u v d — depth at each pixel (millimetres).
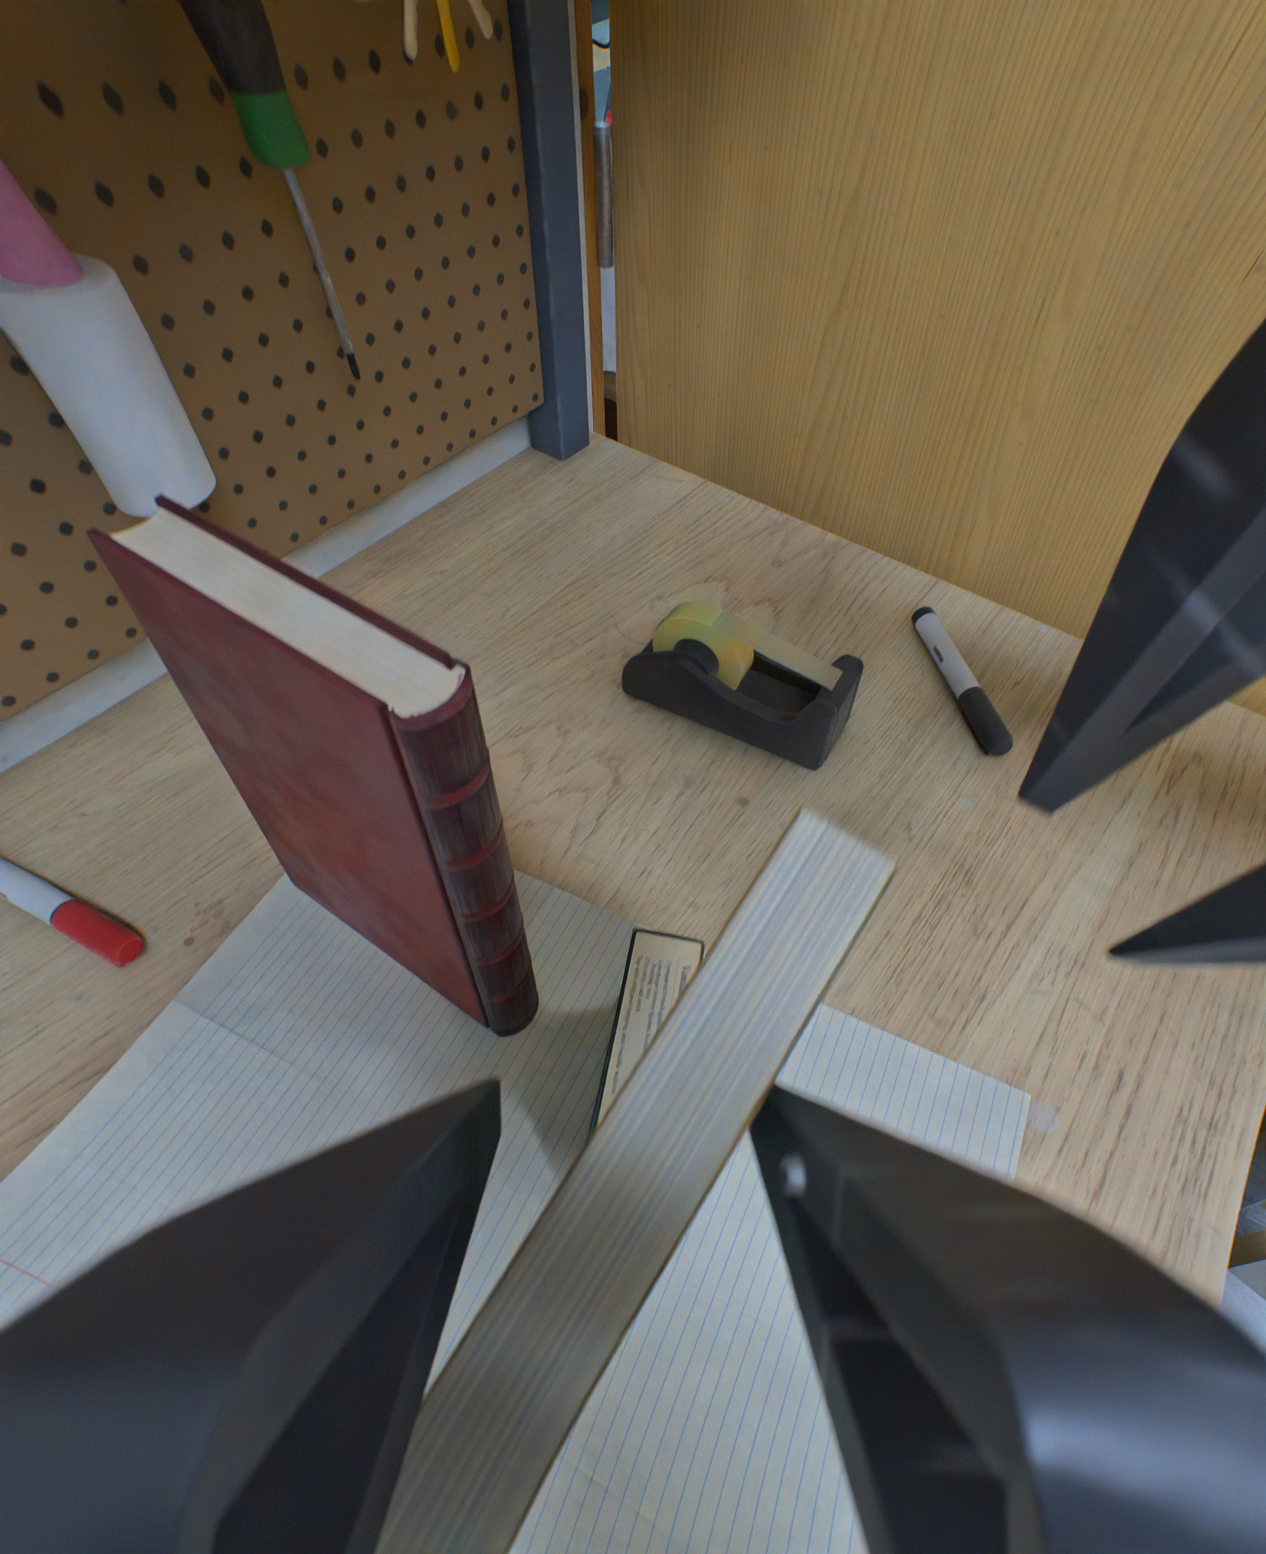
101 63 422
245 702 328
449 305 617
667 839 522
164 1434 59
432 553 694
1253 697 638
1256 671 139
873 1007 457
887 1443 91
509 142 594
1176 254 515
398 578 674
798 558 699
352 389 586
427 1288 104
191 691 362
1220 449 118
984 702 575
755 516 735
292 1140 409
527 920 485
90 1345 63
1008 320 588
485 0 544
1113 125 504
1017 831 531
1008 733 559
